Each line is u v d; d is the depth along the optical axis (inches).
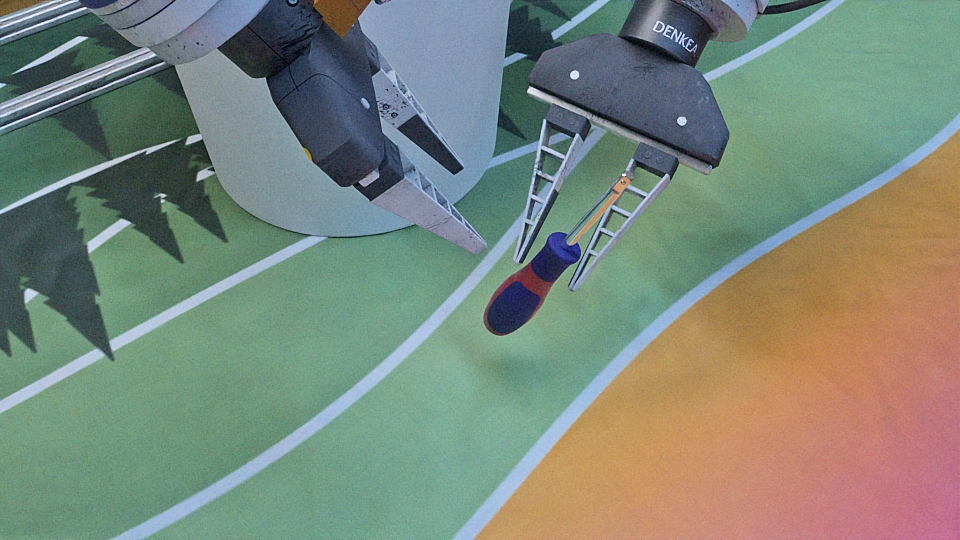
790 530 23.36
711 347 27.26
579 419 25.61
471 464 24.68
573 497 24.02
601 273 29.24
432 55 25.64
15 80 36.17
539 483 24.29
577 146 23.65
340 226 29.82
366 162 16.94
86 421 25.61
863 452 24.86
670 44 22.39
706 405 25.90
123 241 30.26
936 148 33.24
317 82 16.62
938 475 24.38
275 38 16.58
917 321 27.89
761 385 26.35
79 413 25.79
